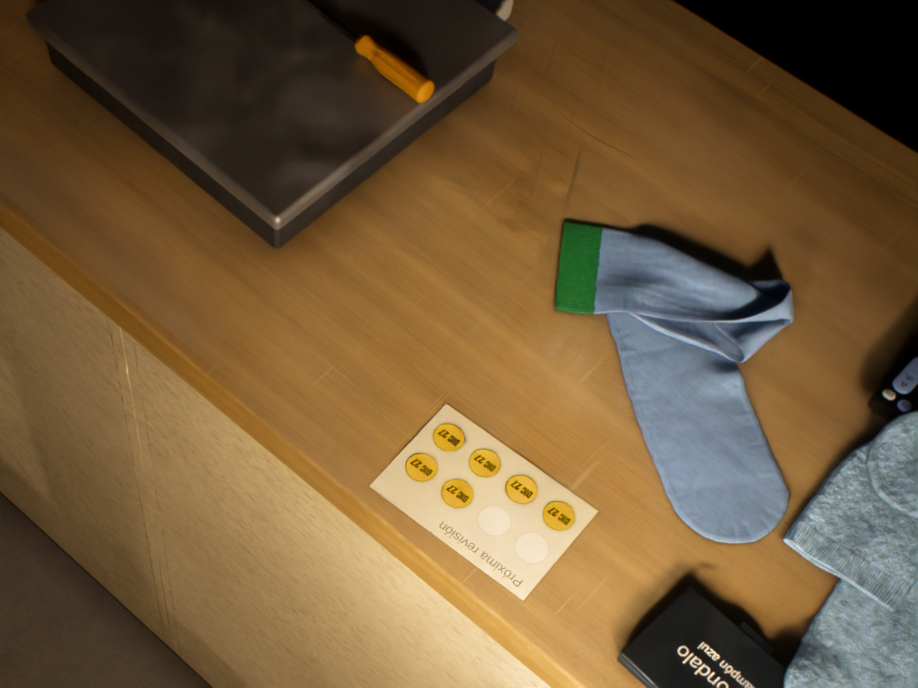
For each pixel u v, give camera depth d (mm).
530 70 1246
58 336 1312
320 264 1153
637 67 1248
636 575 1030
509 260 1155
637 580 1028
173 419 1237
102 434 1426
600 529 1047
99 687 1944
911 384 1077
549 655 1002
